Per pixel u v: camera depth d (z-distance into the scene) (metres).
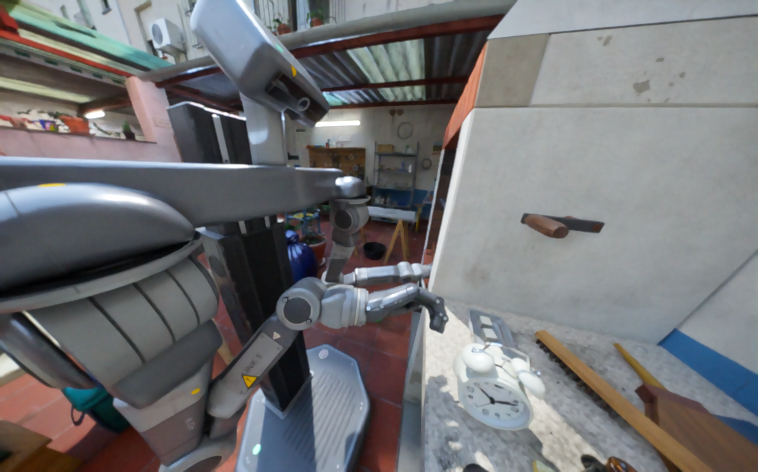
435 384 0.298
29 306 0.086
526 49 0.290
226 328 1.167
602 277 0.376
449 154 0.909
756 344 0.269
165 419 0.173
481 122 0.350
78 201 0.100
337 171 0.476
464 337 0.393
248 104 0.246
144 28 4.477
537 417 0.256
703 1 0.221
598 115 0.290
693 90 0.245
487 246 0.435
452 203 0.430
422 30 1.218
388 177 3.806
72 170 0.125
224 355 0.864
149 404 0.144
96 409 0.579
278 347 0.227
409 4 2.659
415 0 2.619
